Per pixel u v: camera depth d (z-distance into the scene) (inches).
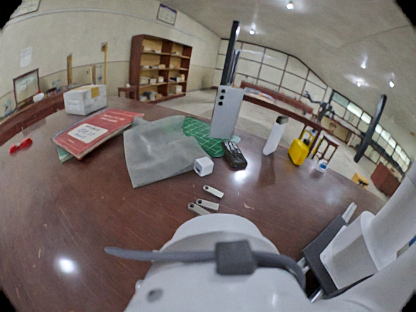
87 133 11.68
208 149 14.79
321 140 90.32
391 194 72.67
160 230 7.18
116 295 3.56
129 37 79.90
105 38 61.54
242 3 72.45
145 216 7.65
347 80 120.76
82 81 65.07
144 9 70.67
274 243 7.46
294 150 16.46
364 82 90.40
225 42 227.38
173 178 10.72
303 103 208.03
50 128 12.71
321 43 86.52
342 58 85.15
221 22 134.64
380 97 79.10
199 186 10.56
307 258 5.61
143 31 87.73
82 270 3.73
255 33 148.59
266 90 227.17
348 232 5.04
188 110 134.55
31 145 8.71
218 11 100.08
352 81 112.57
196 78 219.56
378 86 70.00
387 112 91.90
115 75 90.54
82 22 35.90
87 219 6.15
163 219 7.80
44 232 3.87
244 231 2.39
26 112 22.80
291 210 9.89
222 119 15.77
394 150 136.66
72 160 9.45
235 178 12.01
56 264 3.03
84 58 56.45
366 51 41.14
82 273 3.60
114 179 9.27
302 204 10.57
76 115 17.25
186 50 150.32
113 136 13.75
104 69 75.42
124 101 24.99
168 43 114.65
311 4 36.81
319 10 38.21
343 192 12.98
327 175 15.58
